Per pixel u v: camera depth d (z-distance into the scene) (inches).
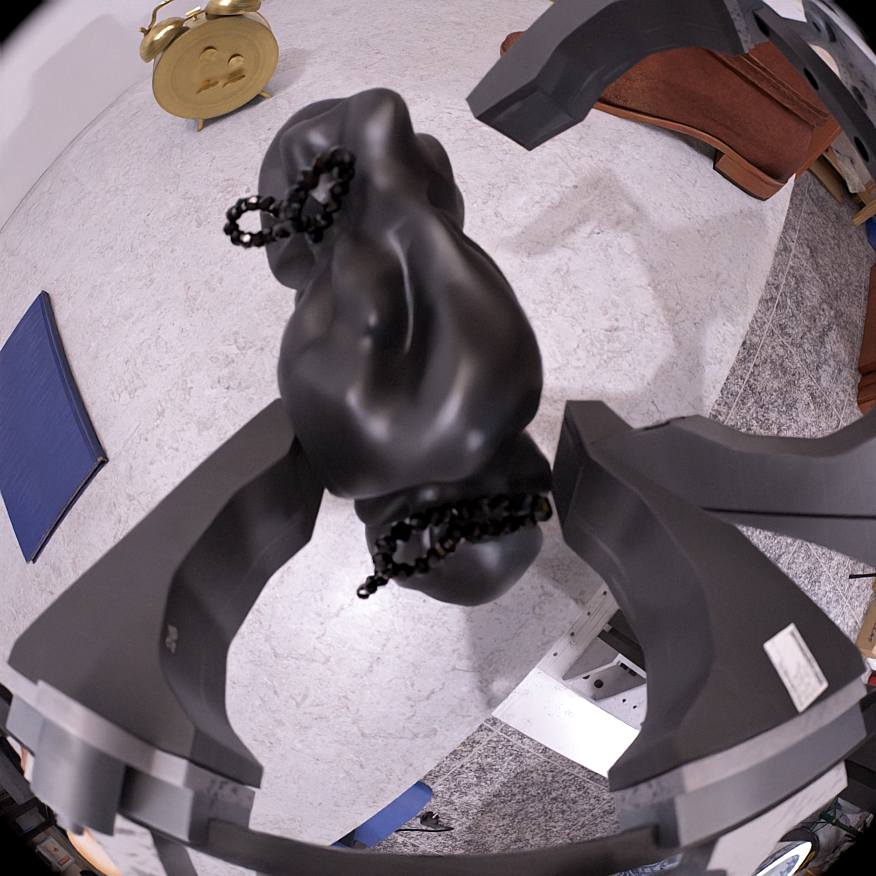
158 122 11.12
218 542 2.65
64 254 10.13
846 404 39.86
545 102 3.33
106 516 8.86
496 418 2.53
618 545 3.10
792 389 39.79
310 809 7.76
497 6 12.64
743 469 2.40
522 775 32.89
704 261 10.33
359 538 9.00
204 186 10.44
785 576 2.07
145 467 9.10
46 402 8.85
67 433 8.73
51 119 9.10
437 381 2.49
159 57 6.91
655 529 2.64
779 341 40.72
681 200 10.68
